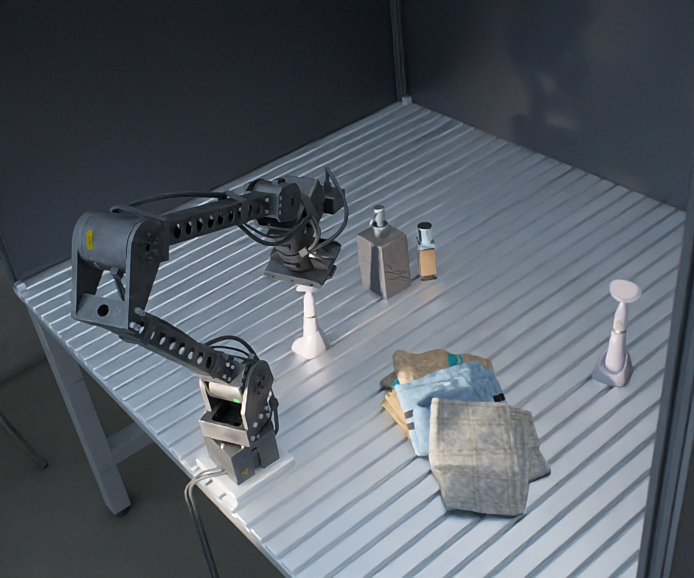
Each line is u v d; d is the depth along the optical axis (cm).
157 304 188.4
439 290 181.8
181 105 208.0
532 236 193.5
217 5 203.2
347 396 160.6
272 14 213.5
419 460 147.0
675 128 186.3
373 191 214.7
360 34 233.0
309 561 134.5
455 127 235.7
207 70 208.6
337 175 222.5
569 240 190.5
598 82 196.3
